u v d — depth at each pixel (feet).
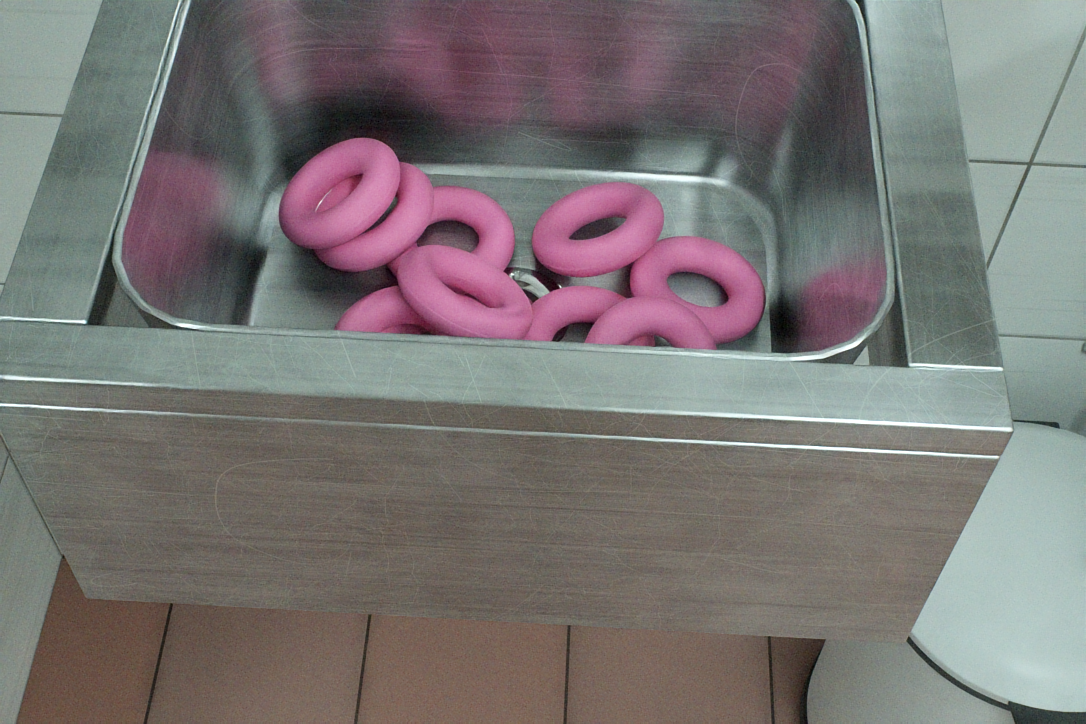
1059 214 3.514
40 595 4.735
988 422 1.922
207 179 2.449
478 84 2.691
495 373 1.955
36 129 3.460
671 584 2.311
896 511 2.094
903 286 2.057
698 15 2.563
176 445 2.051
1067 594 3.497
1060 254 3.631
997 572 3.533
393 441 2.013
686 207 2.781
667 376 1.957
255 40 2.589
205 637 4.761
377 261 2.577
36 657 4.709
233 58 2.562
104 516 2.228
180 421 2.000
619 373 1.958
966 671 3.470
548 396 1.934
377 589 2.378
